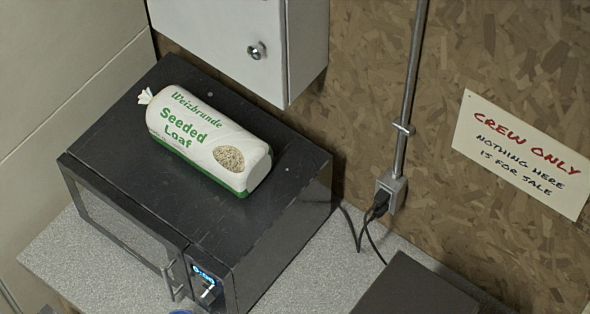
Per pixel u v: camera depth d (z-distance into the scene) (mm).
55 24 2058
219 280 2019
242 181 2031
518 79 1658
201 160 2067
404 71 1863
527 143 1764
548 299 2140
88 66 2245
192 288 2203
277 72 1859
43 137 2249
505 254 2120
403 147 2046
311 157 2163
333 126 2207
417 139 2012
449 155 1976
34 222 2419
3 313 2536
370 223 2402
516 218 1984
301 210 2189
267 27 1761
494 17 1583
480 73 1714
